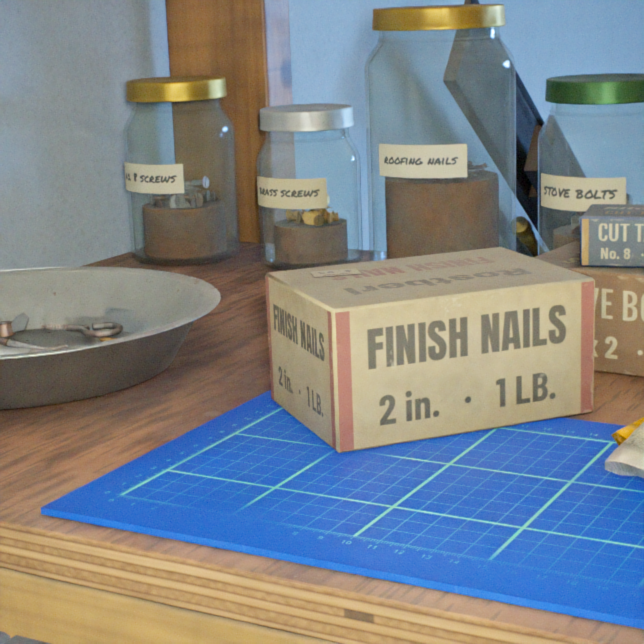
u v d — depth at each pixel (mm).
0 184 944
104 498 524
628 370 668
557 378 592
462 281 591
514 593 429
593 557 454
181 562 474
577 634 408
